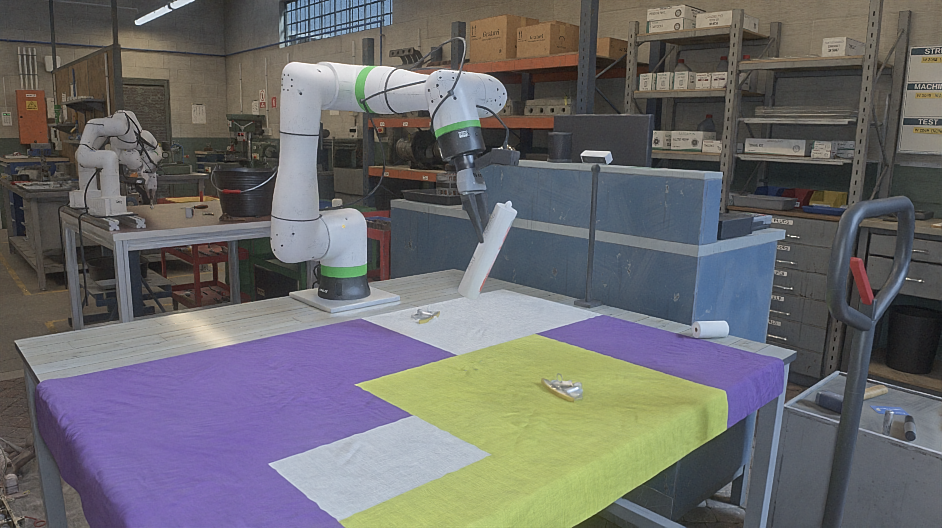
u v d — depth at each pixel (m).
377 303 1.875
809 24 3.663
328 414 1.132
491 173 2.331
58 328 4.177
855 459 1.610
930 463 1.478
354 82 1.704
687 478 1.944
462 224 2.482
